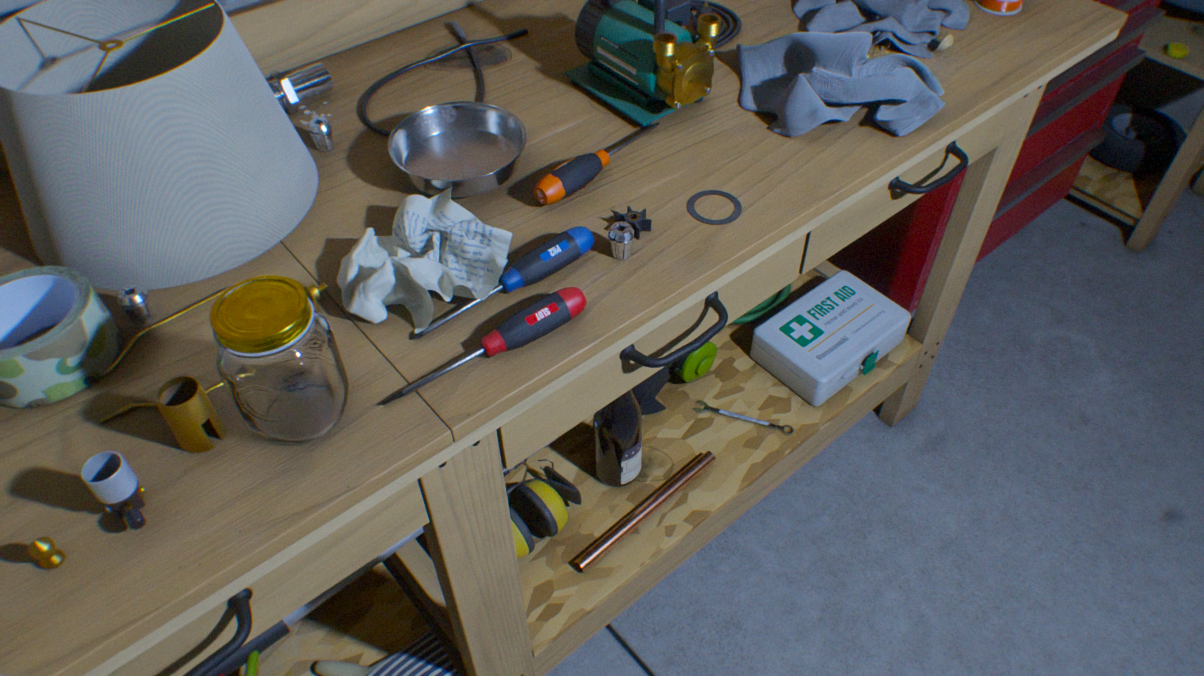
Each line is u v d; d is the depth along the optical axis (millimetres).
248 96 848
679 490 1442
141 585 641
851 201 1007
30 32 857
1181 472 1814
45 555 637
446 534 924
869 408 1694
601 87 1089
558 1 1268
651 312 847
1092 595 1624
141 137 776
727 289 1027
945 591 1626
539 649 1273
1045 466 1820
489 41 1173
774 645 1552
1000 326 2095
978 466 1818
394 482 731
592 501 1439
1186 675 1524
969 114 1085
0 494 693
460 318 830
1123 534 1713
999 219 1988
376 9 1162
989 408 1924
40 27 864
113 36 922
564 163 949
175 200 815
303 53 1129
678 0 1036
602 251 897
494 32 1204
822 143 1032
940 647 1553
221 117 818
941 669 1526
